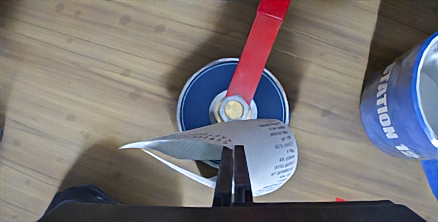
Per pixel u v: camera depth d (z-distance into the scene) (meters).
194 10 0.304
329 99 0.295
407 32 0.302
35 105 0.296
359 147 0.291
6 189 0.288
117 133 0.293
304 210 0.098
